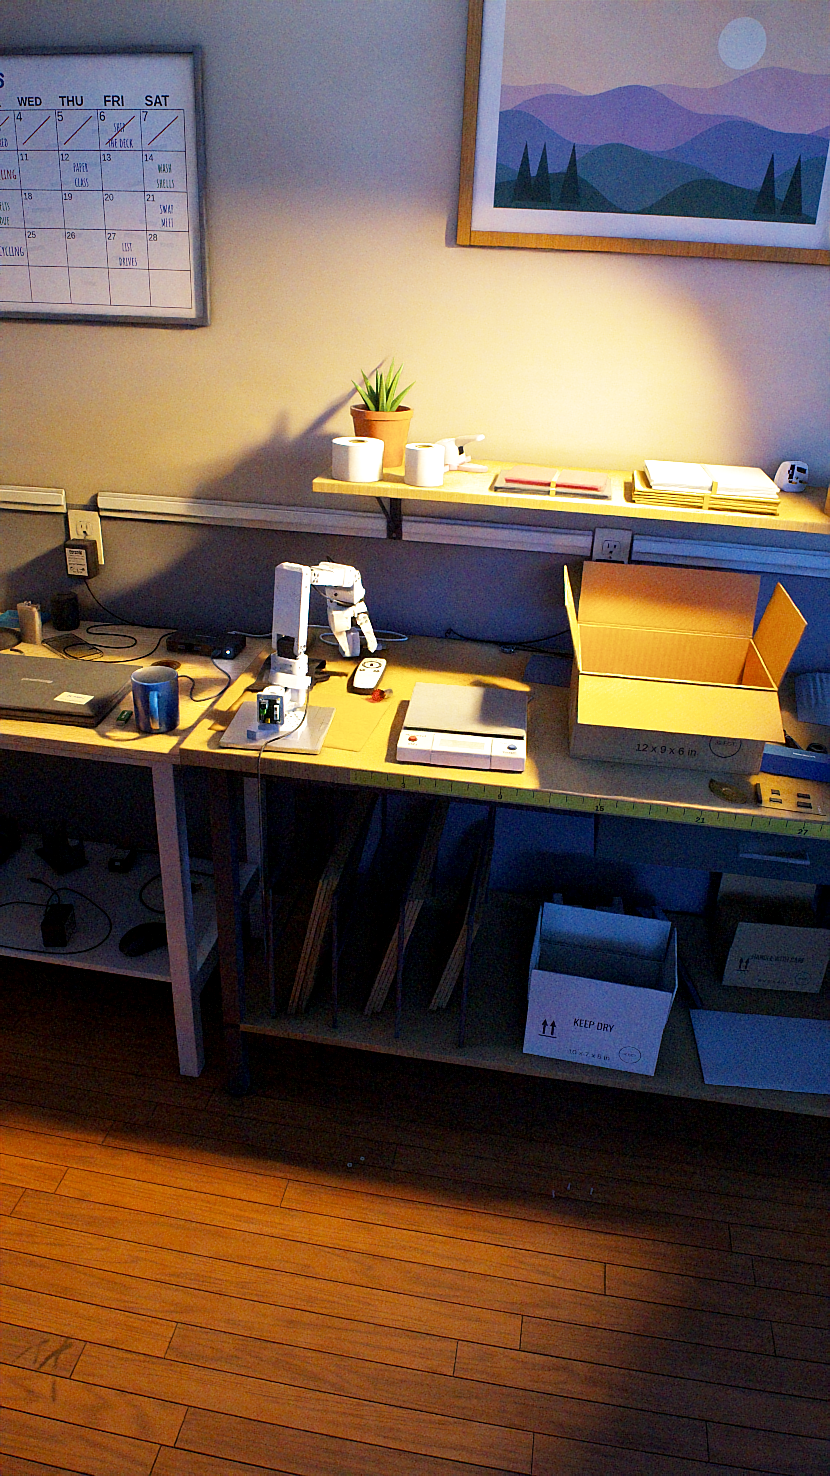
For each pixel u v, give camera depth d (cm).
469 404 184.5
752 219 162.9
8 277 187.5
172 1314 152.9
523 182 166.4
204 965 198.2
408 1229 169.0
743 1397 144.2
